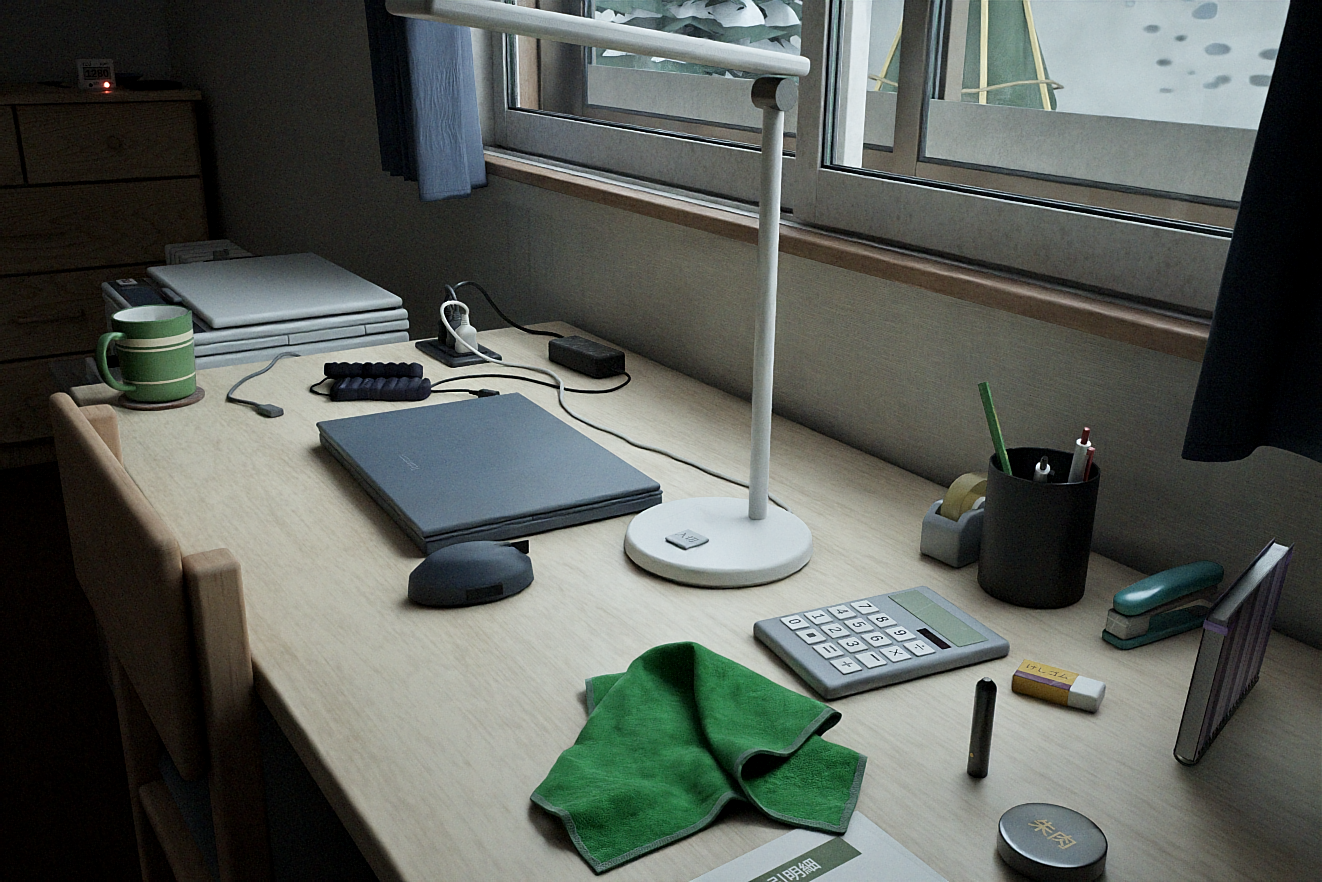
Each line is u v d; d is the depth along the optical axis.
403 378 1.418
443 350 1.568
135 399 1.358
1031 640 0.885
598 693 0.795
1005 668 0.847
